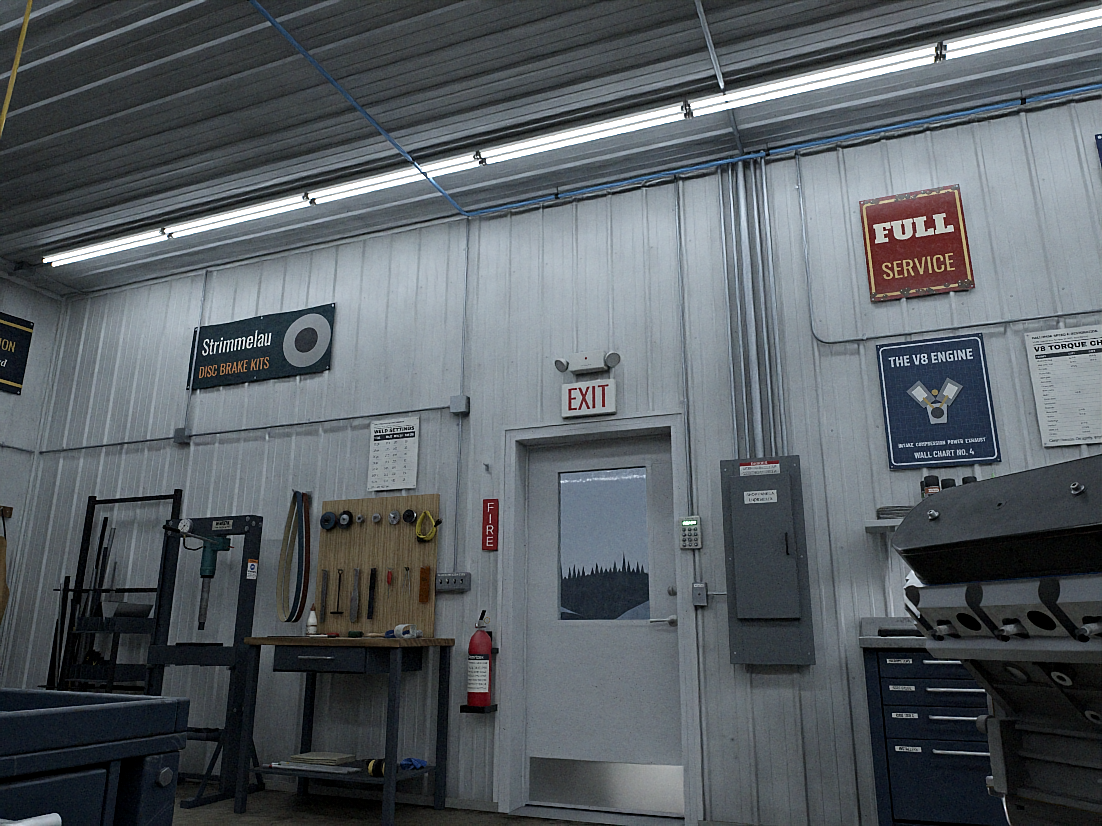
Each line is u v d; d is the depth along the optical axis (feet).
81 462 20.106
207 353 19.286
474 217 17.401
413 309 17.316
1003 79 13.128
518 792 14.218
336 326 18.097
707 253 15.116
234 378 18.758
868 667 10.170
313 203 16.588
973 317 13.037
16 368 20.434
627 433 15.056
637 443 15.296
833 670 12.499
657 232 15.620
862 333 13.606
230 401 18.734
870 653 10.202
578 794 14.041
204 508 18.206
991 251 13.186
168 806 1.822
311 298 18.599
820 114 14.093
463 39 12.346
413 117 14.236
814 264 14.279
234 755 14.970
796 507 12.991
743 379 13.997
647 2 11.598
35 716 1.549
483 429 15.967
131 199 16.909
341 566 16.227
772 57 12.698
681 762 13.541
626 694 14.176
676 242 15.420
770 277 14.280
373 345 17.550
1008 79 13.126
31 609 19.498
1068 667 3.232
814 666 12.617
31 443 20.684
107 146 15.083
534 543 15.570
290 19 11.854
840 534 12.970
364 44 12.454
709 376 14.487
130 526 18.938
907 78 13.148
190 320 19.945
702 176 15.570
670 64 12.875
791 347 14.054
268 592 16.940
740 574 12.915
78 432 20.462
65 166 15.624
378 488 16.471
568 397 15.211
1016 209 13.213
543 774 14.361
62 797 1.582
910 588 3.746
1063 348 12.357
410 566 15.627
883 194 14.128
